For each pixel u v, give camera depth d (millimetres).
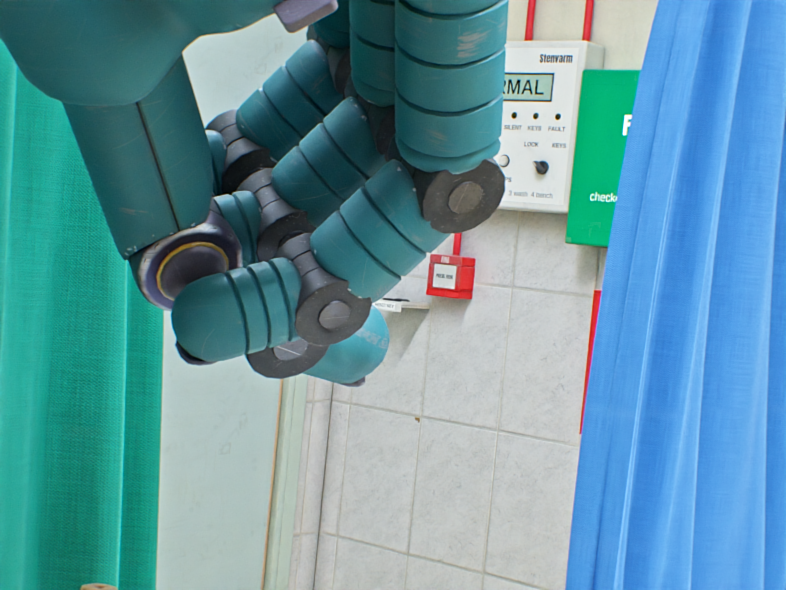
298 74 529
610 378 1076
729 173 1150
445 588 3359
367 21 477
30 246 667
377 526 3480
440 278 3333
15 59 418
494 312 3302
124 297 684
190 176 475
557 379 3200
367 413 3508
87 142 462
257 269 485
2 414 656
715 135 1092
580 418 3163
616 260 1081
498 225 3303
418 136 462
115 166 464
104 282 681
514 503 3255
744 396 1163
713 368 1155
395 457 3454
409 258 485
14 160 659
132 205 475
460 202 477
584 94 3065
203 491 3292
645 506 1096
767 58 1149
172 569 3244
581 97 3069
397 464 3450
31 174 664
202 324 475
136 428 727
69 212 677
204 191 483
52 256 677
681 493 1108
